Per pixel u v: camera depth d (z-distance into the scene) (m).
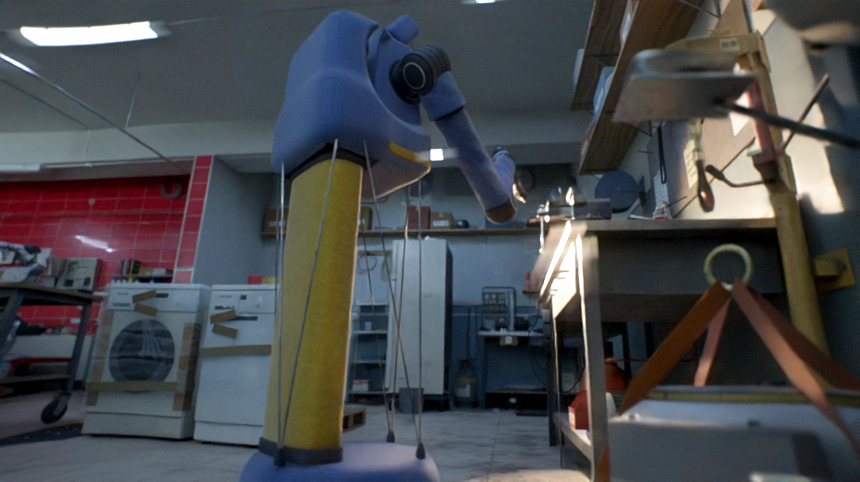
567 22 4.249
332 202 1.369
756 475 0.521
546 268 6.533
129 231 7.512
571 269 1.666
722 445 0.635
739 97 0.683
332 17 1.500
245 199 6.665
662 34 2.402
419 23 4.302
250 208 6.791
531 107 5.610
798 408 0.683
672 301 1.672
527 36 4.438
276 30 4.427
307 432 1.193
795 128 0.657
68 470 1.896
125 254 7.401
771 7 0.543
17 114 5.985
